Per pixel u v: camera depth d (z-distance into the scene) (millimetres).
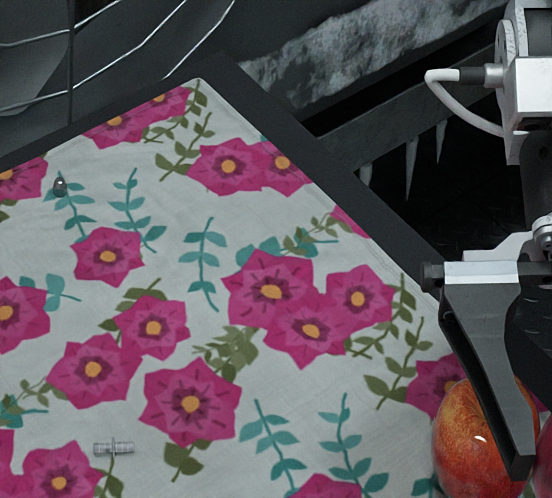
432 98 1898
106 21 1674
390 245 1219
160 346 1126
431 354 1122
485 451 963
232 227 1232
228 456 1043
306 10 1741
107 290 1172
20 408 1074
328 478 1029
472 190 2564
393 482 1026
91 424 1064
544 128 755
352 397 1088
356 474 1031
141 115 1346
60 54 1562
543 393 1091
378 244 1220
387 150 1876
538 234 756
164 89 1378
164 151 1307
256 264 1198
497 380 725
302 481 1026
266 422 1069
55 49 1555
